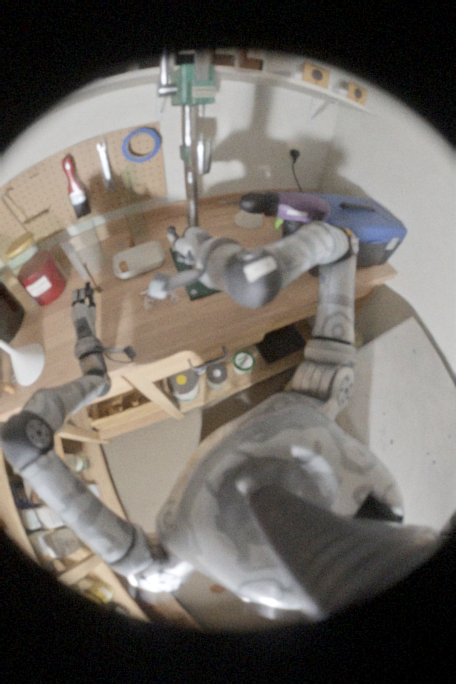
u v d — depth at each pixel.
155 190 0.590
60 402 0.214
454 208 0.317
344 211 0.479
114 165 0.448
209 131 0.476
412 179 0.403
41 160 0.300
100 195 0.510
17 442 0.125
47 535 0.346
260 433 0.218
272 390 1.317
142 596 0.502
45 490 0.128
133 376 0.530
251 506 0.163
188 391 0.965
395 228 0.487
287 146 0.587
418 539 0.074
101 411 1.021
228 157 0.587
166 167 0.543
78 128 0.286
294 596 0.107
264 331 0.595
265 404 0.276
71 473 0.164
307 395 0.297
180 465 1.073
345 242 0.267
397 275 0.657
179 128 0.434
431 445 0.373
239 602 0.605
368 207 0.495
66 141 0.301
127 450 1.086
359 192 0.639
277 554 0.071
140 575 0.133
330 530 0.060
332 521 0.070
